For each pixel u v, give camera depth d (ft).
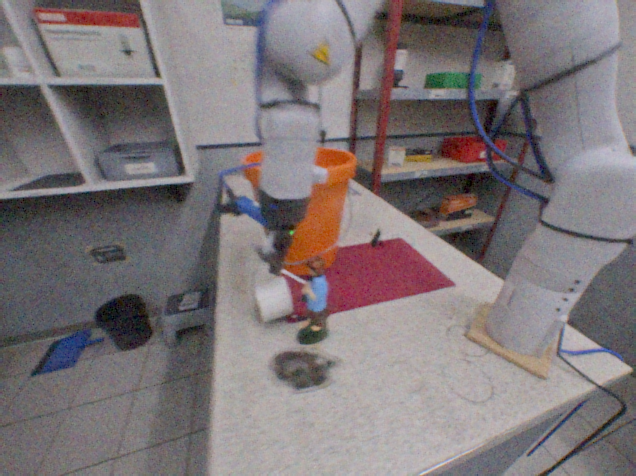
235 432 1.115
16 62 2.615
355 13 0.786
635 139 3.992
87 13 2.646
